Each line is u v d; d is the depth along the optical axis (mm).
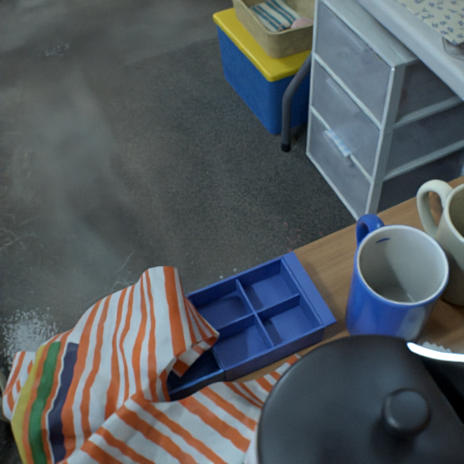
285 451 284
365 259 536
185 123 1888
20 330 1474
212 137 1847
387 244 534
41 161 1818
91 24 2244
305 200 1691
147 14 2264
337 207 1673
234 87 1957
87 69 2075
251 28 1709
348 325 553
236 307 582
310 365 312
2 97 2012
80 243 1629
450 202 539
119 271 1572
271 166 1769
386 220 641
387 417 271
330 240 628
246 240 1618
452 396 336
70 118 1927
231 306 583
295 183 1728
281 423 293
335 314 577
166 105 1942
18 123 1927
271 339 560
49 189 1749
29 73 2083
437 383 340
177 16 2245
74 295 1532
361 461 276
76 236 1644
